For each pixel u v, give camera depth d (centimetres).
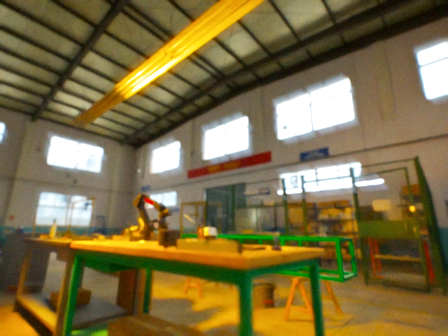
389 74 940.4
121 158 2066.5
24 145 1591.6
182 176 1672.4
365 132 954.6
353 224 666.8
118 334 167.8
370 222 472.2
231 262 91.8
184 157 1700.0
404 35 933.5
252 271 94.1
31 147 1617.2
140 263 139.1
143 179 2011.9
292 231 590.6
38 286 327.1
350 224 709.7
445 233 750.1
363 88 992.9
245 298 89.4
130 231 267.9
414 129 853.3
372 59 992.8
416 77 880.5
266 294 312.9
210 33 212.3
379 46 973.8
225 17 195.3
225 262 93.7
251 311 89.8
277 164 1187.9
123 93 303.5
